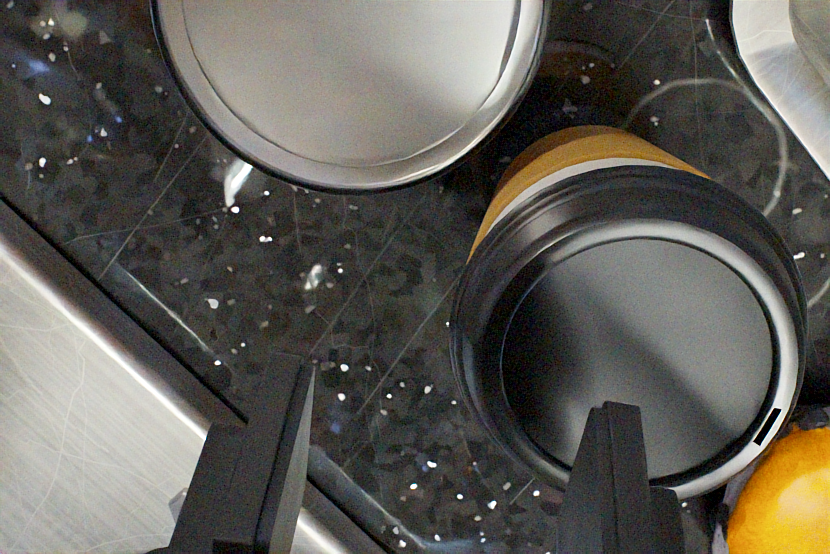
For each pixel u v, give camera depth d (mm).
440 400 313
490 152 286
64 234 301
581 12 273
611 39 274
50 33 281
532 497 323
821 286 295
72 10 279
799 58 256
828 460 277
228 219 297
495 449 318
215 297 305
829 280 294
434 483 323
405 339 307
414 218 294
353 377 312
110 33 280
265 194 294
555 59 277
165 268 303
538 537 328
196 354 312
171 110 287
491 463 320
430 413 315
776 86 259
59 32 281
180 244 300
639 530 146
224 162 291
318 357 310
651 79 278
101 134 290
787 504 282
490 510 325
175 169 292
